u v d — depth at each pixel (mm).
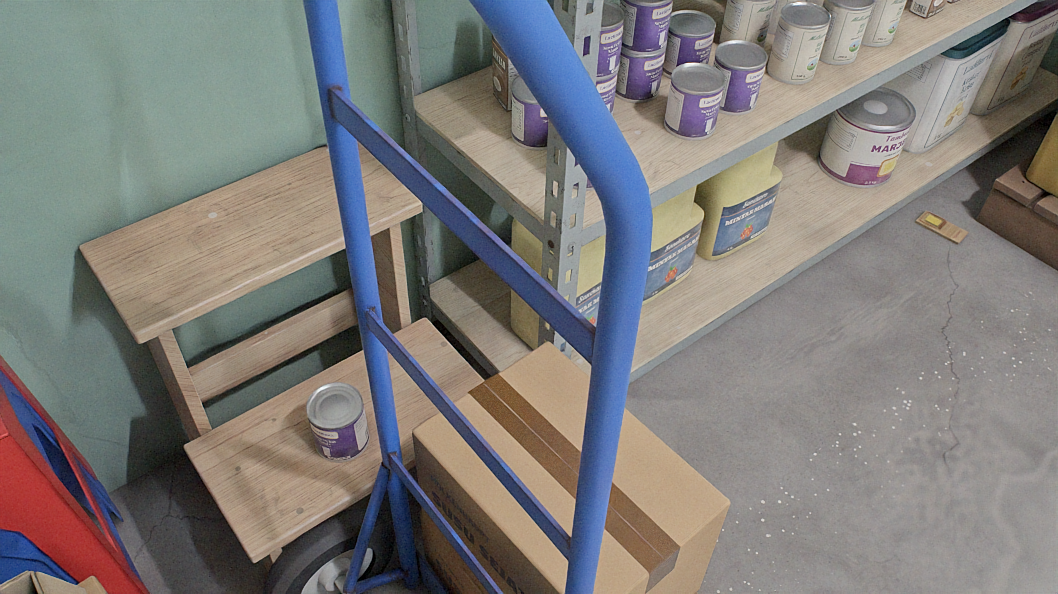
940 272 1854
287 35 1163
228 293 1094
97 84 1044
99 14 999
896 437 1567
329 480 1199
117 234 1157
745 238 1706
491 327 1578
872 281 1831
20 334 1179
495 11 330
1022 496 1491
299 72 1209
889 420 1592
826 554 1411
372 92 1308
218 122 1176
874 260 1874
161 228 1167
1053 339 1733
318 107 1263
